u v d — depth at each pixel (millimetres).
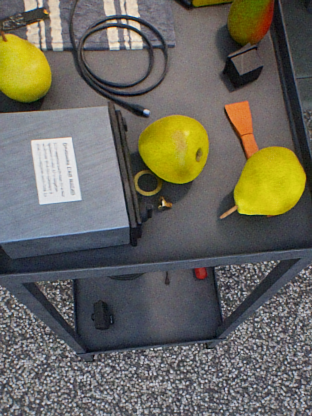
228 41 620
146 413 1226
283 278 619
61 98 574
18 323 1289
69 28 600
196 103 585
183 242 520
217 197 542
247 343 1309
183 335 1136
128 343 1121
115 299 1157
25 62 513
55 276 485
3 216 456
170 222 527
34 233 452
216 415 1236
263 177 461
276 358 1300
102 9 618
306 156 552
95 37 603
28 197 465
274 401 1259
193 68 602
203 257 490
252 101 591
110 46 600
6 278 474
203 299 1172
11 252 475
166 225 526
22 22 599
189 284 1184
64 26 605
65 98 575
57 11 612
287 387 1274
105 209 468
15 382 1234
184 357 1284
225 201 541
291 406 1257
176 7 633
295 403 1261
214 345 1238
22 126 493
